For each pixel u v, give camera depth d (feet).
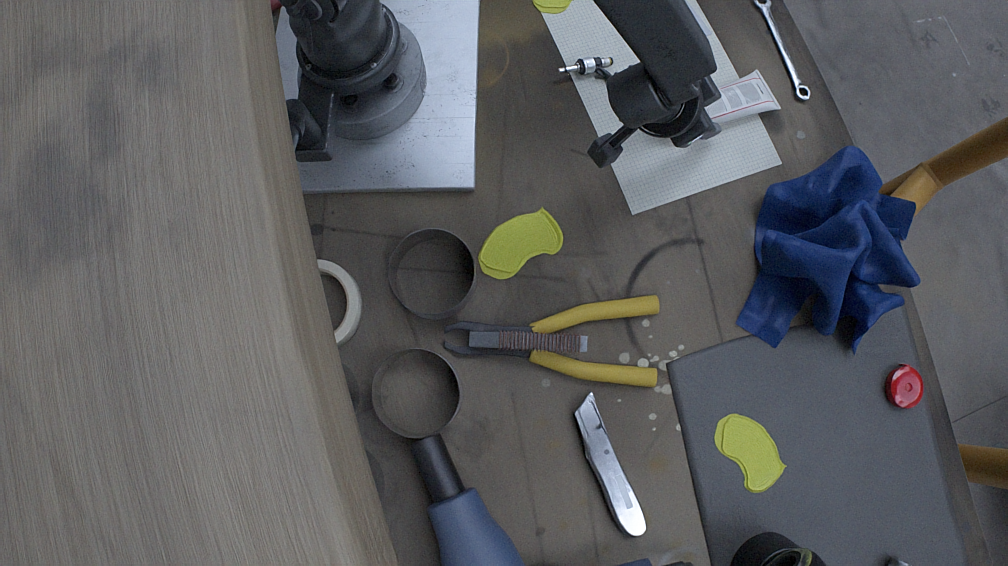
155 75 0.231
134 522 0.197
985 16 5.593
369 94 1.927
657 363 1.966
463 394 1.949
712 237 2.044
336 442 0.221
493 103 2.135
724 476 1.887
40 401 0.205
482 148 2.102
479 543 1.646
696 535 1.859
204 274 0.215
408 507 1.881
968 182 5.206
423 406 1.942
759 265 2.026
